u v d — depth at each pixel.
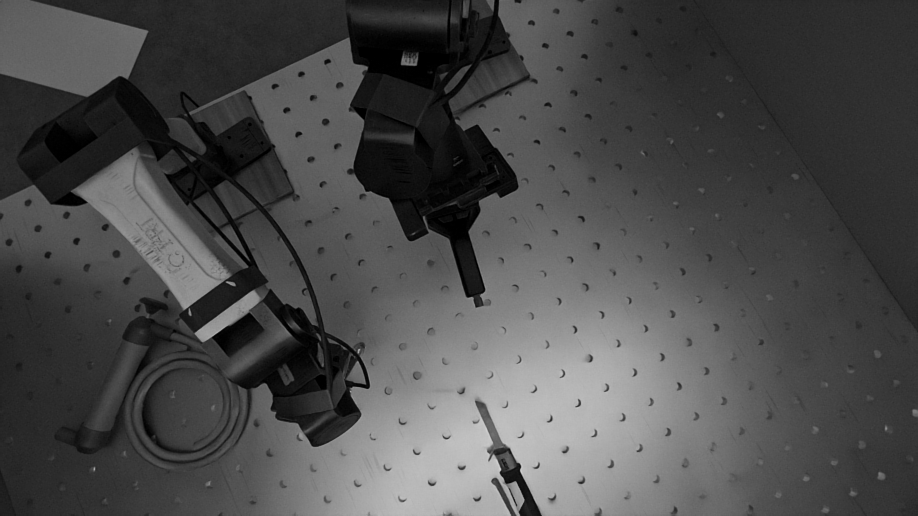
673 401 0.798
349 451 0.789
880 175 0.744
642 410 0.796
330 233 0.851
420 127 0.347
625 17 0.915
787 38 0.779
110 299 0.835
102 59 1.883
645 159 0.868
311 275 0.838
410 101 0.346
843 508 0.768
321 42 1.890
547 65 0.900
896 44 0.641
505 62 0.890
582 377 0.806
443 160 0.459
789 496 0.772
